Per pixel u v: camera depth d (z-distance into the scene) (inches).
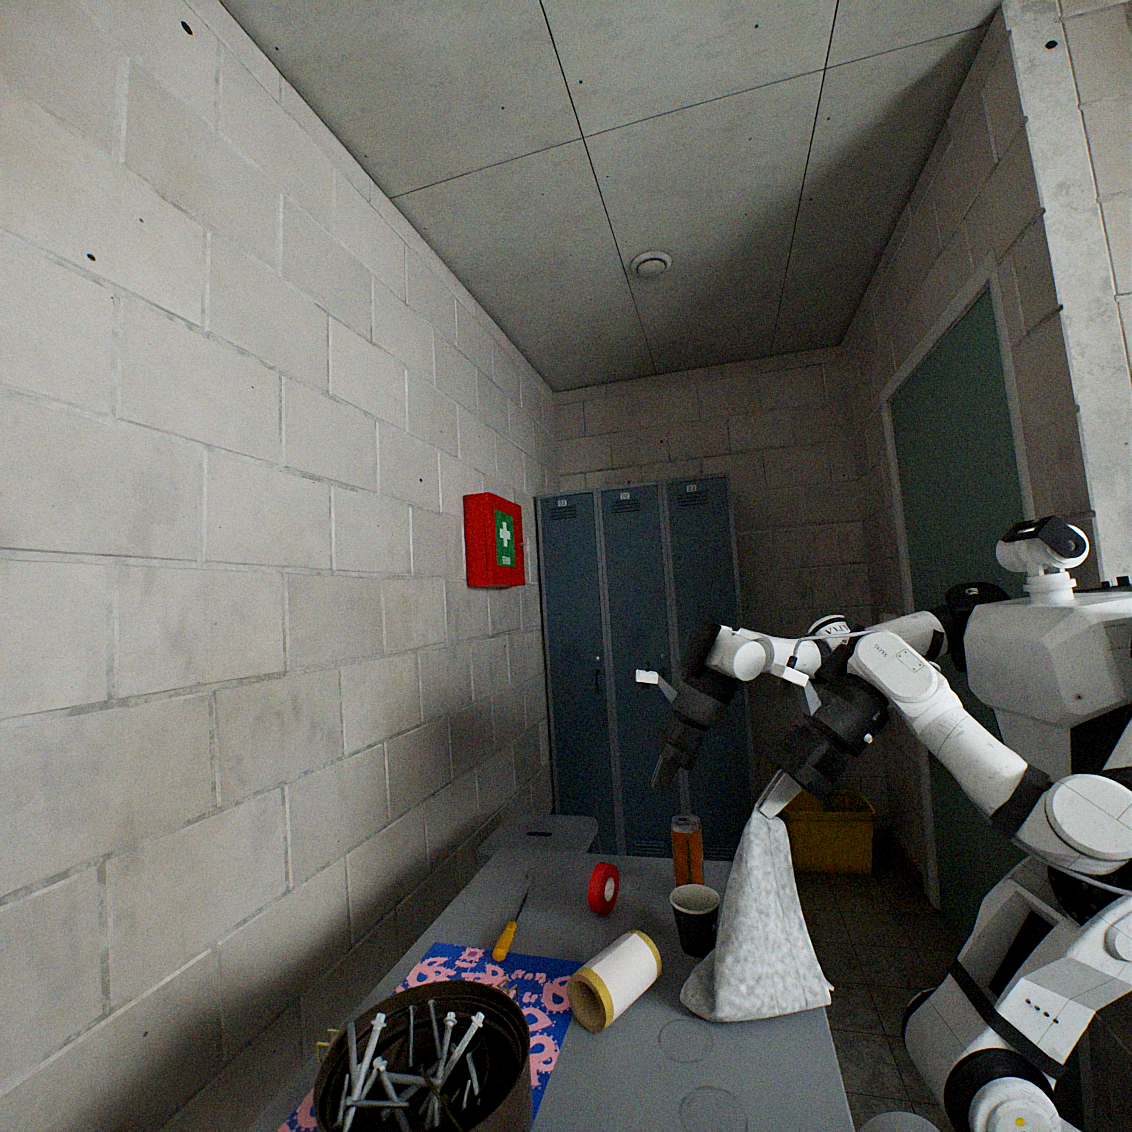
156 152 32.52
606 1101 20.44
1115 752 20.55
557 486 116.02
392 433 56.75
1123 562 36.77
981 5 41.16
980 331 51.68
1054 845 19.64
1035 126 39.73
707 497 90.27
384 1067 20.16
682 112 50.26
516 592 87.74
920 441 69.93
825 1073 20.93
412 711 56.04
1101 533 37.25
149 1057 27.74
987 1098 25.04
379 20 40.10
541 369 106.81
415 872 53.65
